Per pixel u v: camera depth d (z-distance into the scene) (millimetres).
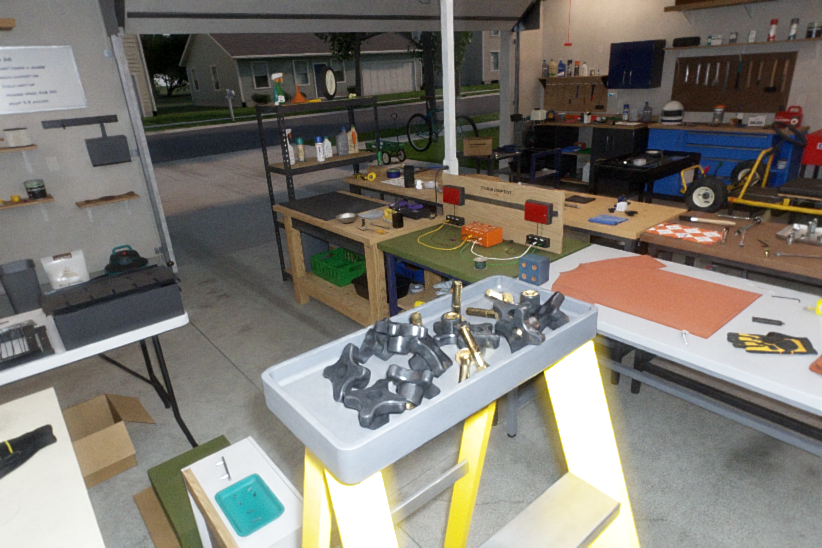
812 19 5104
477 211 2917
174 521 1998
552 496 686
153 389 3098
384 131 15021
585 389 653
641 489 2170
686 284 2130
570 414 688
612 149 6457
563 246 2652
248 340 3606
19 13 3793
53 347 2073
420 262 2633
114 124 4354
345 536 501
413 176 3672
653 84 6255
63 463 1376
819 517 1991
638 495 2142
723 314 1871
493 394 531
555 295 617
